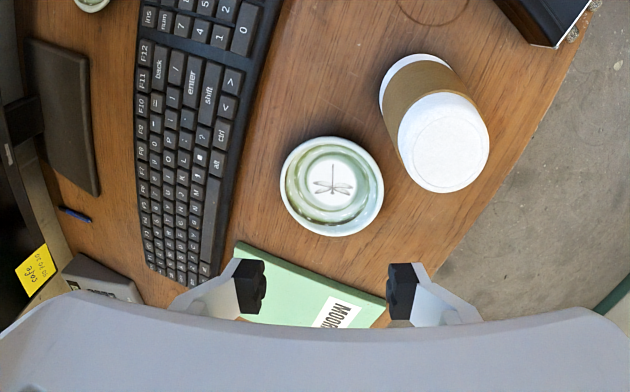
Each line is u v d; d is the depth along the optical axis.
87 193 0.351
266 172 0.263
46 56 0.211
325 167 0.238
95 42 0.210
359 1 0.165
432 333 0.059
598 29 0.507
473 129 0.102
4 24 0.183
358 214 0.251
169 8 0.171
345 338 0.060
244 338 0.060
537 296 1.205
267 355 0.055
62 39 0.210
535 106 0.171
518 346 0.050
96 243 0.429
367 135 0.222
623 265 0.947
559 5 0.101
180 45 0.189
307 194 0.256
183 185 0.271
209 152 0.244
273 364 0.053
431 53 0.174
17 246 0.238
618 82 0.563
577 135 0.732
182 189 0.269
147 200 0.288
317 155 0.231
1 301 0.215
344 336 0.061
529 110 0.174
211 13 0.168
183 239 0.315
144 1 0.167
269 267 0.318
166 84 0.209
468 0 0.145
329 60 0.194
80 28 0.202
